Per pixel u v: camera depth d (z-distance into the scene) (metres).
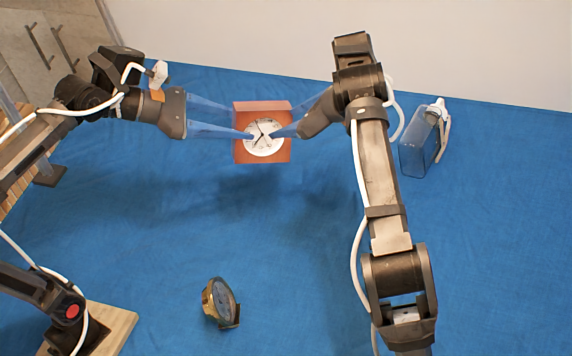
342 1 1.818
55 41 2.620
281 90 2.033
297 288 1.660
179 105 1.519
